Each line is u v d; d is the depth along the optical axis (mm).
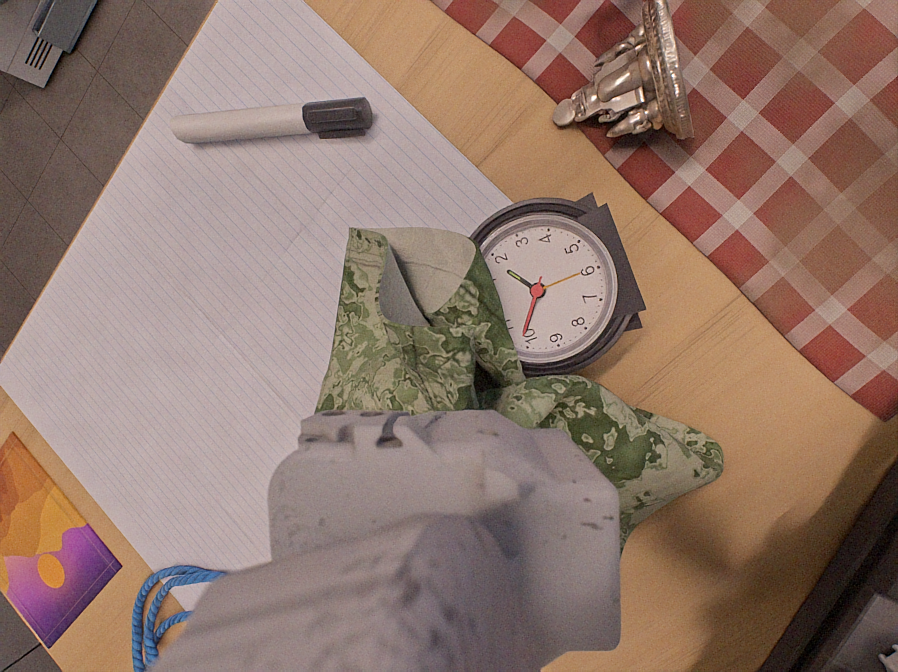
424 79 217
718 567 209
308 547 65
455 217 221
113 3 1243
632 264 203
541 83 202
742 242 189
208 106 250
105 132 1307
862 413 186
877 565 178
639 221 200
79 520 321
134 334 286
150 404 290
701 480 187
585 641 64
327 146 234
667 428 206
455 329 147
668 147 192
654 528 215
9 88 1384
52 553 333
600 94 183
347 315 239
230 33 241
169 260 271
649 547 217
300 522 65
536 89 204
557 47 198
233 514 283
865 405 185
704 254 194
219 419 276
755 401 197
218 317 267
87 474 314
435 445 65
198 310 270
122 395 295
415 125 220
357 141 229
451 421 78
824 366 187
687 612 216
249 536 282
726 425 201
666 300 201
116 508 310
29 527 337
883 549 178
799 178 181
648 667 225
